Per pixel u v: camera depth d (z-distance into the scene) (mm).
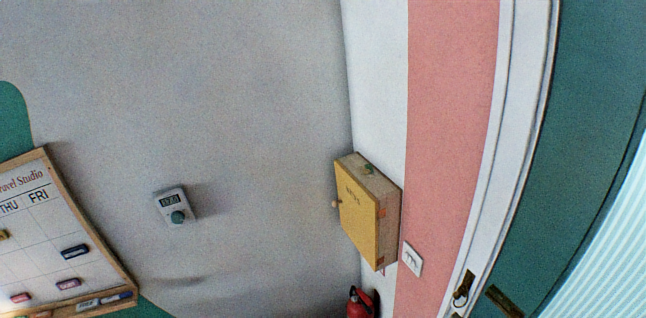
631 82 179
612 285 234
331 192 947
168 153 660
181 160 683
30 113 454
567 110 261
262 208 854
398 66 557
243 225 849
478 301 498
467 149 441
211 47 608
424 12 435
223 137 711
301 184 880
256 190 819
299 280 1076
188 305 889
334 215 1000
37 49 417
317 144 845
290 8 648
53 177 516
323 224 995
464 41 379
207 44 601
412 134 583
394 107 618
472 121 414
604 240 248
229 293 947
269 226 895
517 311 392
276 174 826
